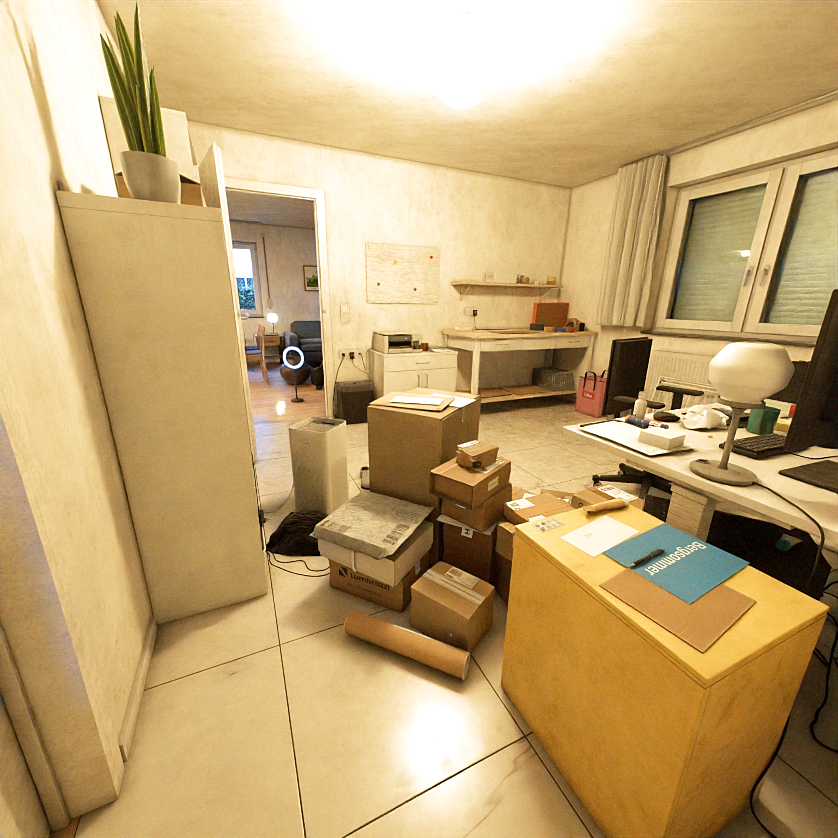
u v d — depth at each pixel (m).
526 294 4.656
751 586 0.869
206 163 2.518
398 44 2.047
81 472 0.992
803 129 2.727
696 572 0.902
